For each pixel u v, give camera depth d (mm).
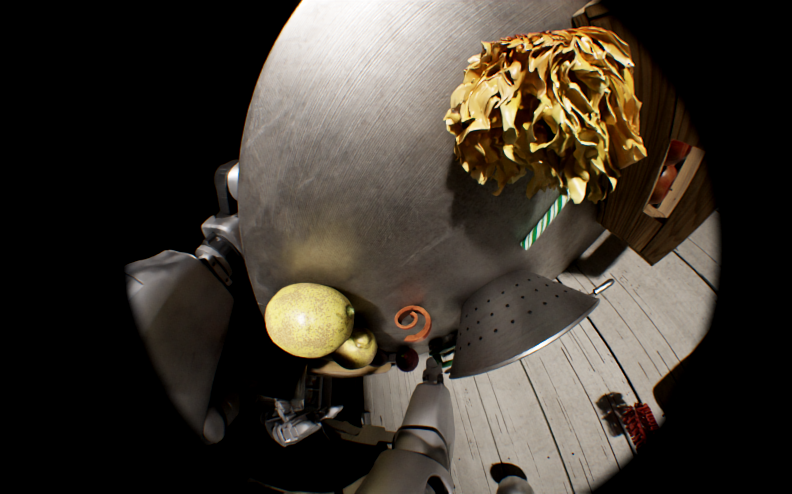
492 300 161
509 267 182
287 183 66
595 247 230
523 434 152
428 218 106
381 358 281
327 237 97
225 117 276
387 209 95
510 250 156
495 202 108
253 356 1109
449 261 143
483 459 156
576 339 196
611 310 159
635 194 69
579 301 96
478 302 179
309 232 91
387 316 202
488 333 129
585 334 185
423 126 66
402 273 141
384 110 57
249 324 1386
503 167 58
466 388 331
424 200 96
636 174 57
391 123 62
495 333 122
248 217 68
